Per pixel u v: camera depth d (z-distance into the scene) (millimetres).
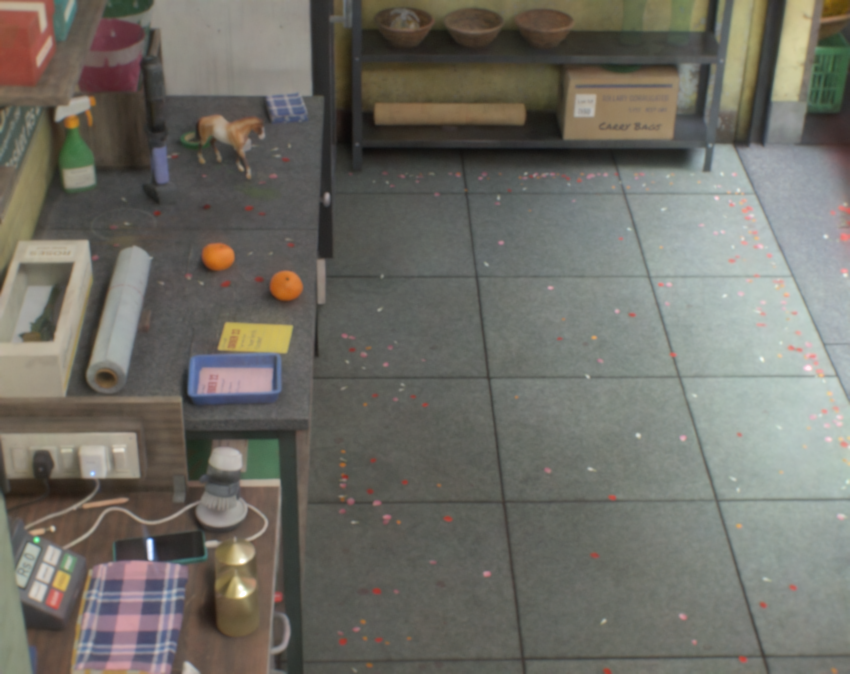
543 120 5615
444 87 5603
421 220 5223
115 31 3758
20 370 2900
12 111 3242
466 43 5312
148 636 2476
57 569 2546
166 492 2793
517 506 3976
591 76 5365
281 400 2969
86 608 2529
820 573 3787
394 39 5293
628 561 3809
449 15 5377
